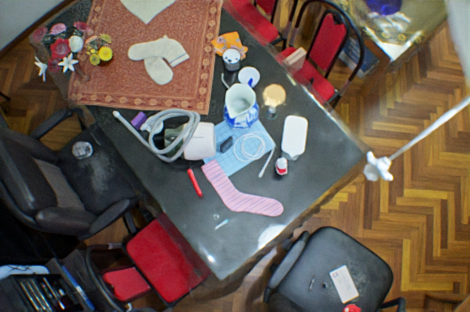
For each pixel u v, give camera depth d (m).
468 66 0.207
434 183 2.476
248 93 1.636
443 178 2.484
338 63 2.714
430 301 2.265
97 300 1.619
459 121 2.594
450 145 2.546
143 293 1.720
